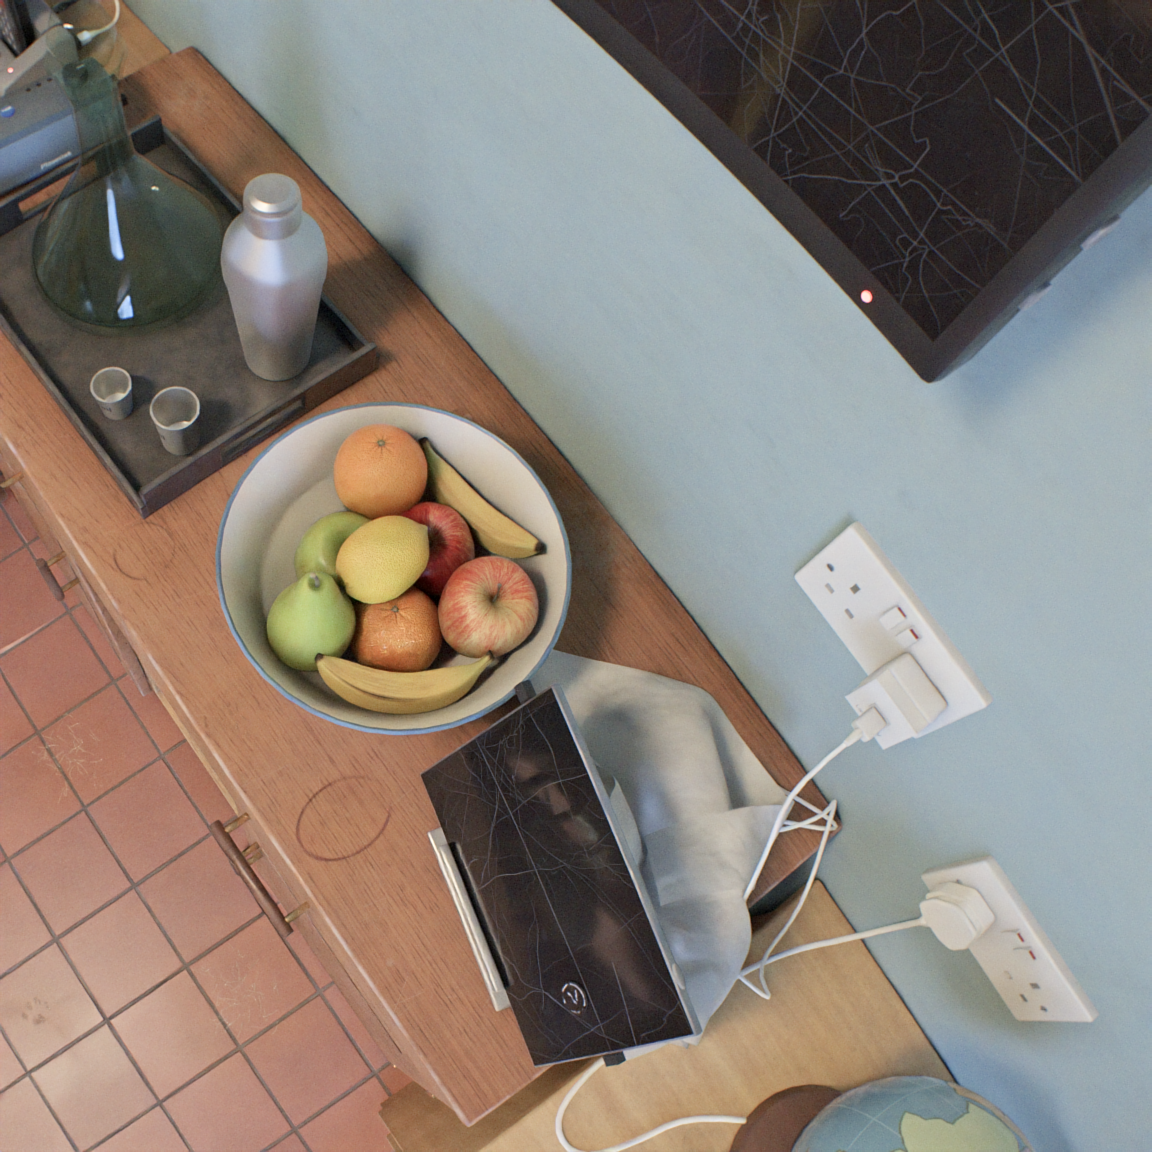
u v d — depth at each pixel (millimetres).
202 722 821
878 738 644
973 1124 616
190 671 830
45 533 1268
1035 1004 684
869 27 313
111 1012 1591
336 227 933
